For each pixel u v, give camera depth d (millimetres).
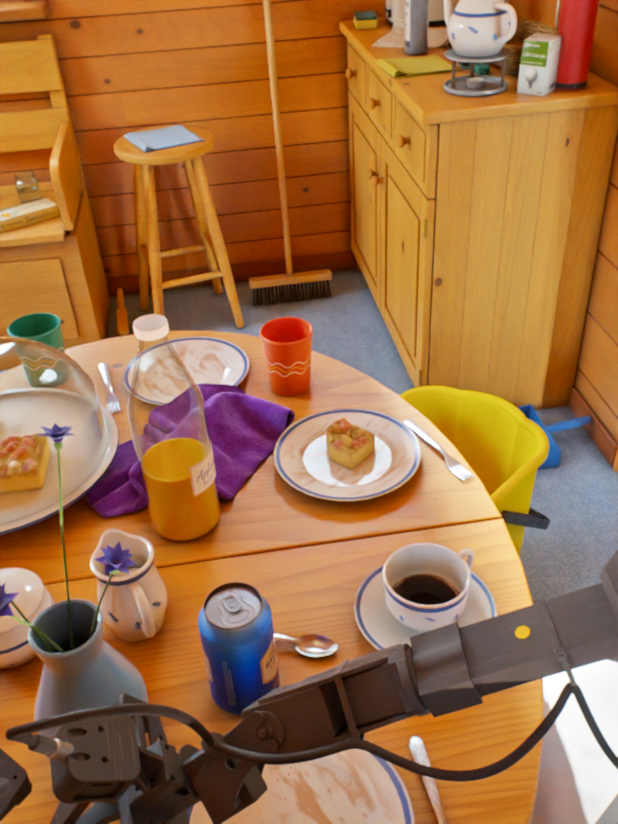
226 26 2582
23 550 966
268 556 937
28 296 2511
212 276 2679
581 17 1773
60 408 1135
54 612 670
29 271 2466
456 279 2055
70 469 1026
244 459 1074
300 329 1193
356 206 2853
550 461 2118
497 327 2156
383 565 892
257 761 518
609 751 532
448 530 956
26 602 805
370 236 2671
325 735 535
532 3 2278
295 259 3058
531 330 2178
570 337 2210
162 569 929
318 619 860
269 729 540
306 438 1095
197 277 2665
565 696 507
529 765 720
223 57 2632
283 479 1045
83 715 470
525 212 1978
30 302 2523
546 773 855
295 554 937
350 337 2714
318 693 539
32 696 803
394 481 1010
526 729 748
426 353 2172
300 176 2892
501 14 1788
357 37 2412
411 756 732
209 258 2895
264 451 1087
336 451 1043
